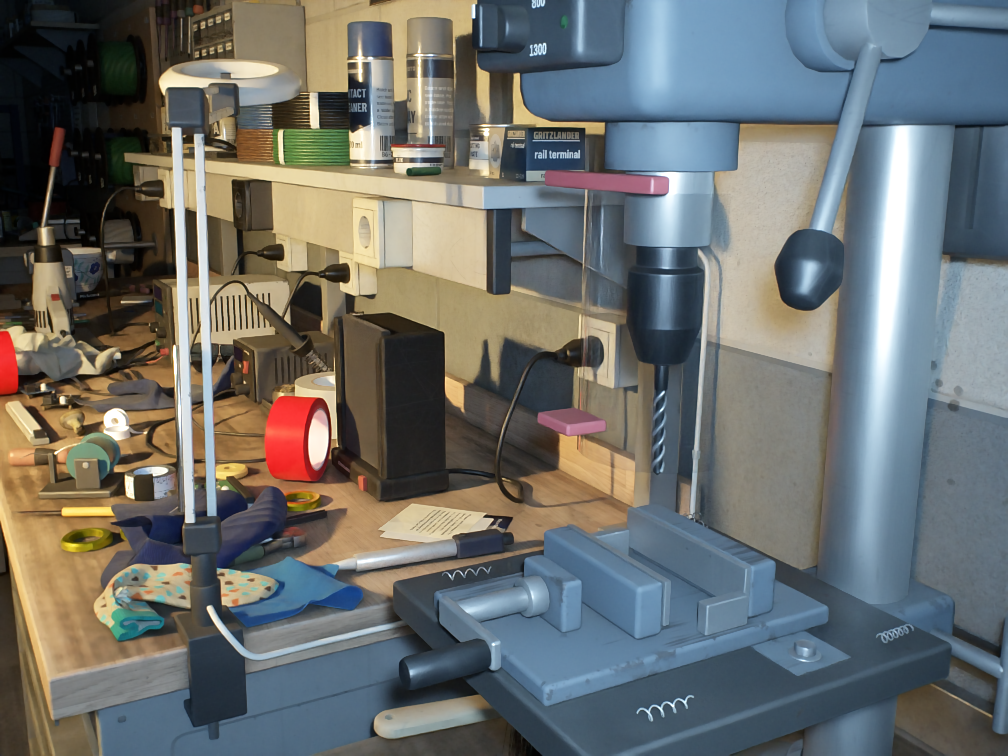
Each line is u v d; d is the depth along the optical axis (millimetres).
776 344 1076
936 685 920
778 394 1081
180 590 1021
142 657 921
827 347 1016
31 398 1814
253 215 1702
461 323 1702
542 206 1035
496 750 924
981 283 861
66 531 1210
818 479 1045
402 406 1291
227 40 2184
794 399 1062
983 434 875
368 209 1248
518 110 1475
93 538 1190
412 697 1103
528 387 1533
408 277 1863
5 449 1522
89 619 992
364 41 1441
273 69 1410
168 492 1310
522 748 927
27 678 1342
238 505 1214
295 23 2176
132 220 3814
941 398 909
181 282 923
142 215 3812
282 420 1340
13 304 2726
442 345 1301
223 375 1815
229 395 1841
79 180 4039
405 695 1099
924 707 932
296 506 1275
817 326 1025
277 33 2162
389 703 1091
